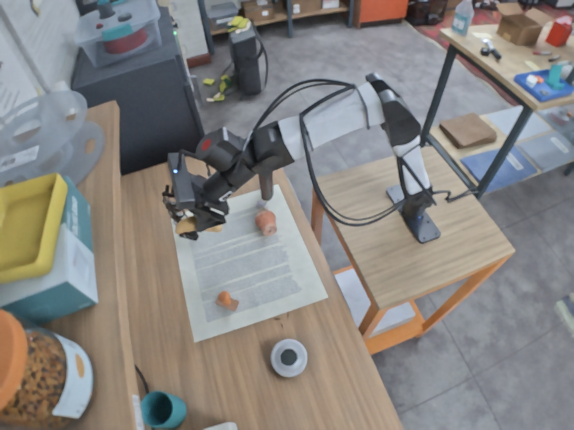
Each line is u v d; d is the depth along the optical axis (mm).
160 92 1015
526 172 1805
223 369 725
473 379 1398
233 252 900
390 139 587
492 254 812
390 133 574
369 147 2303
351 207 925
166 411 672
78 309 326
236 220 961
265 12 3150
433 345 1510
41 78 739
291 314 792
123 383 285
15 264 293
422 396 1381
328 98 557
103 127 509
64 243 308
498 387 1361
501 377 1385
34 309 295
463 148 1957
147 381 713
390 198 933
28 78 679
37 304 291
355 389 684
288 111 2584
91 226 393
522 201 1964
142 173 1097
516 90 1225
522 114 1286
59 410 230
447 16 3622
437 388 1394
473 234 851
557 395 1296
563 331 1468
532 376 1366
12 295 276
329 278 841
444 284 800
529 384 1347
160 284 856
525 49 1424
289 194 1006
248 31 2405
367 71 2882
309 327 771
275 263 874
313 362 724
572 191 1989
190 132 1181
